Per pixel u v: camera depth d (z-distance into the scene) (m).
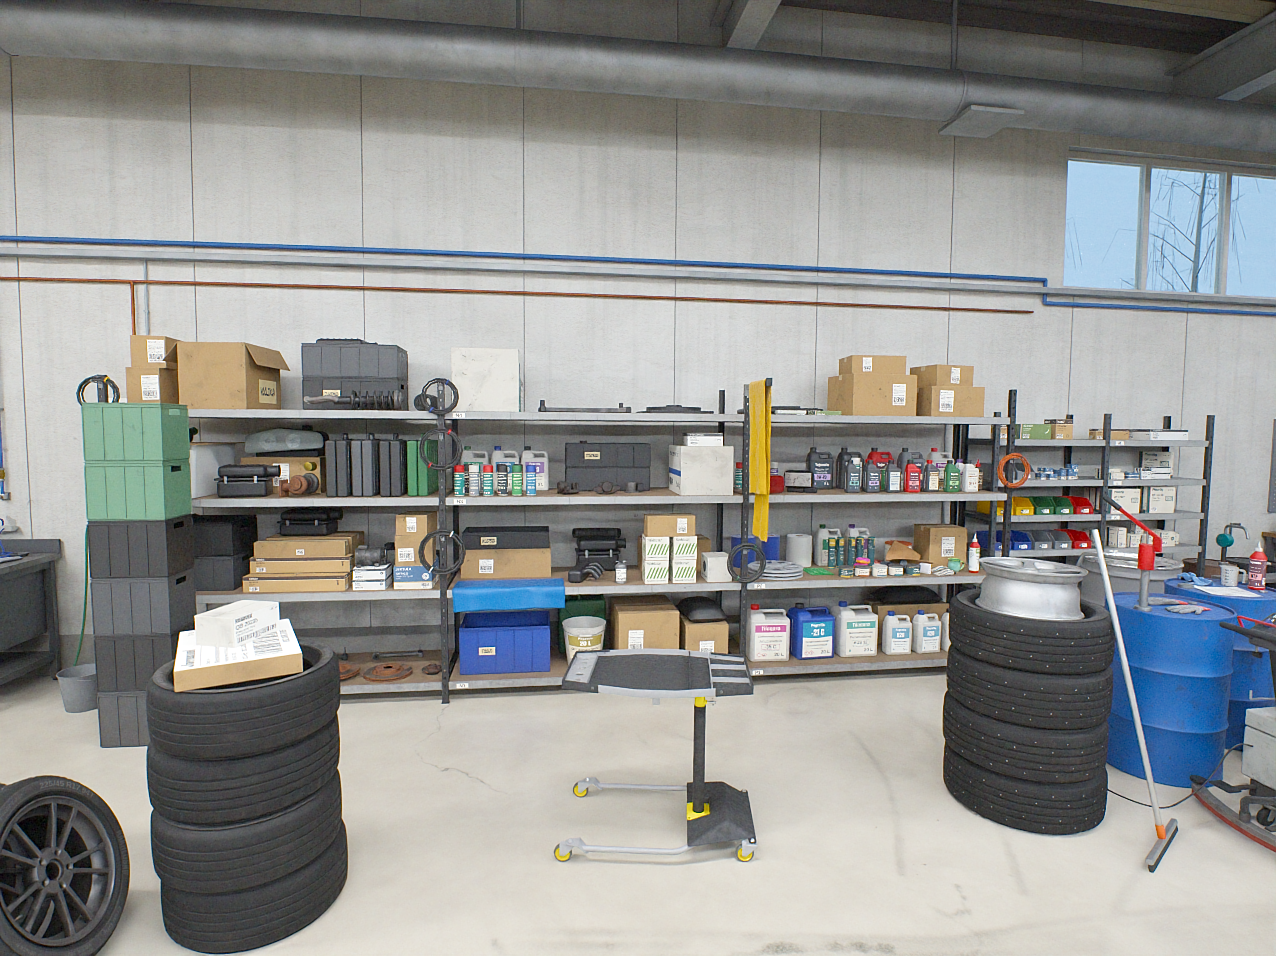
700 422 5.373
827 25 5.289
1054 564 3.379
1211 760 3.399
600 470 4.855
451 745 3.857
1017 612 3.112
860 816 3.168
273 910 2.316
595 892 2.634
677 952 2.329
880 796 3.344
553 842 2.955
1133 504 5.523
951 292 5.597
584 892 2.633
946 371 4.954
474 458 4.797
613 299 5.206
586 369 5.215
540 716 4.262
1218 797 3.314
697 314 5.307
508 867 2.781
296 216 4.841
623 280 5.207
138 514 3.689
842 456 5.185
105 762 3.589
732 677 2.959
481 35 4.131
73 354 4.695
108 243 4.677
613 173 5.138
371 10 4.811
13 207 4.573
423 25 4.095
